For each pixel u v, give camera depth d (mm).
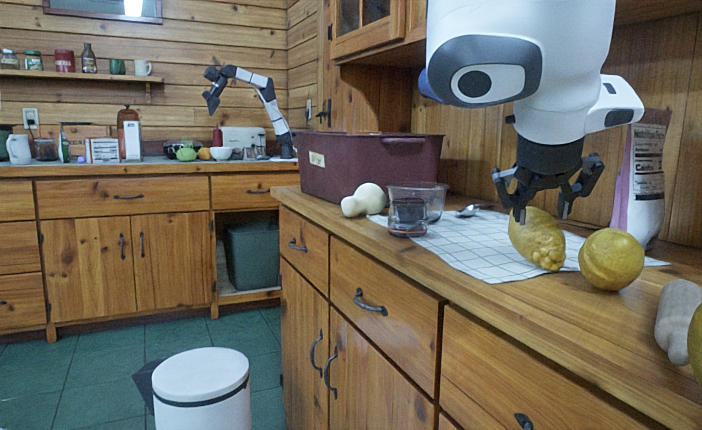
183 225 2521
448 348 707
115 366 2162
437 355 744
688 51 848
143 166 2380
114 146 2404
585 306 570
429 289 776
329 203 1285
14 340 2381
